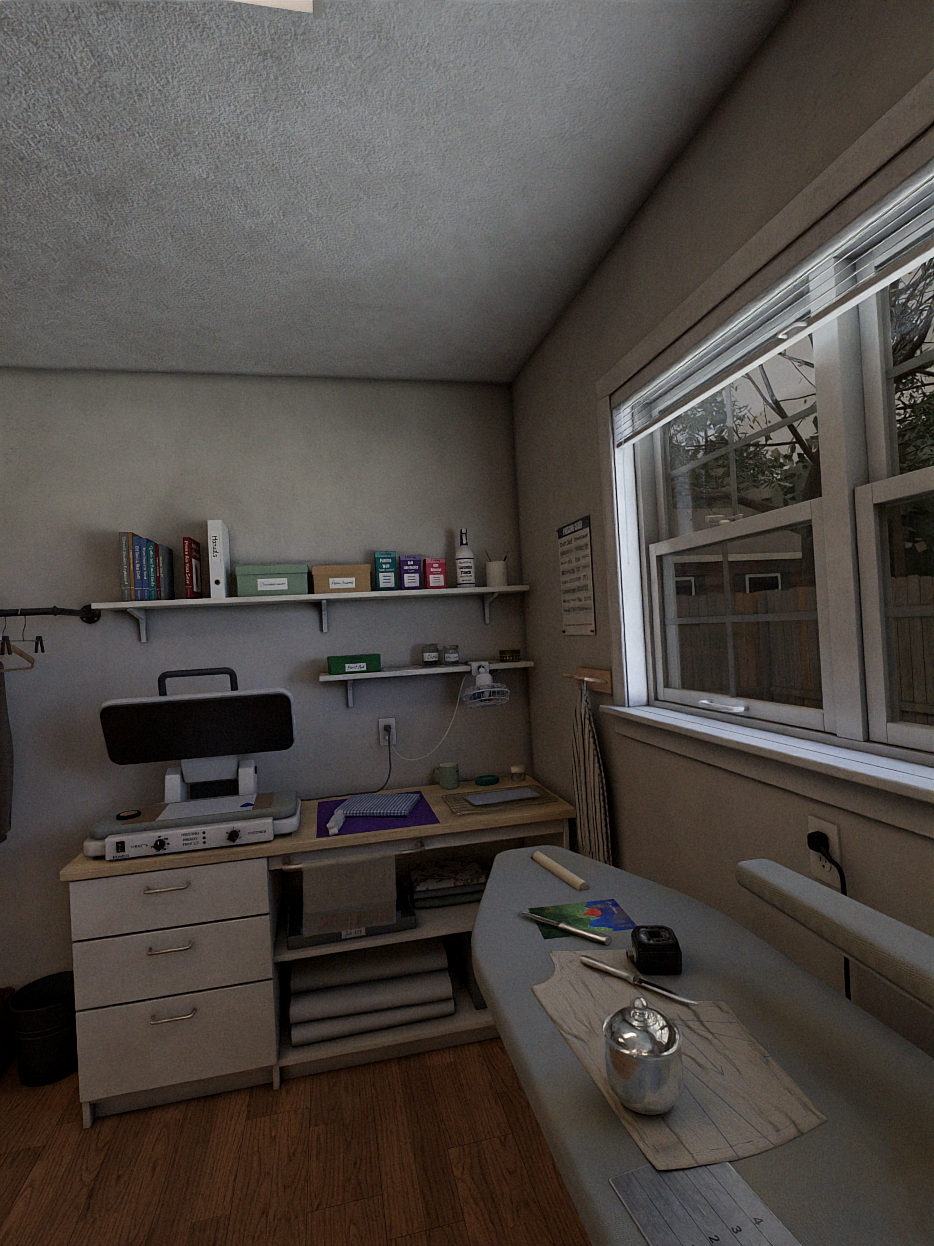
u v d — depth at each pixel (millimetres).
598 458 1992
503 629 2796
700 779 1532
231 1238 1534
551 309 2181
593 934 1107
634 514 1891
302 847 2034
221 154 1404
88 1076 1895
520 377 2692
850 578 1145
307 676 2611
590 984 975
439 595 2648
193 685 2516
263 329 2210
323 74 1218
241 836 2016
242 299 2008
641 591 1891
